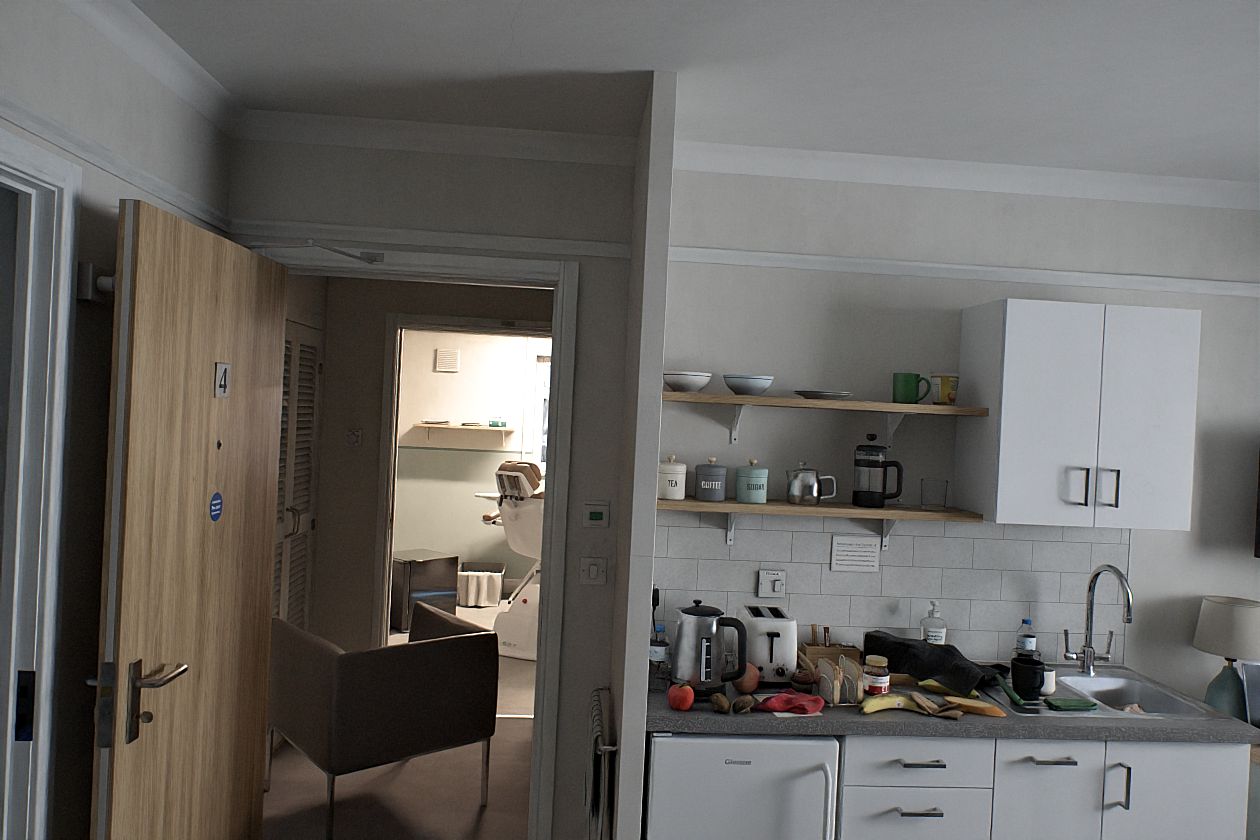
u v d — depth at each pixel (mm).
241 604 2478
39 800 1841
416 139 2736
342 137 2723
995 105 2317
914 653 2612
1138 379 2621
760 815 2247
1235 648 2756
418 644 3431
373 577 4677
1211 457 2958
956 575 2887
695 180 2819
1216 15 1768
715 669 2353
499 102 2479
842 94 2292
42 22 1751
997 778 2315
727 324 2831
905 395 2718
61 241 1828
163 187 2250
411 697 3397
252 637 2570
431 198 2757
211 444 2240
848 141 2672
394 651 3358
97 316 2003
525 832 3462
